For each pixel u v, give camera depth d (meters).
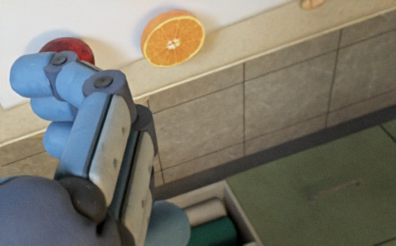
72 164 0.117
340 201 1.729
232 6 0.587
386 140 1.838
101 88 0.139
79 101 0.146
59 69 0.155
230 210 1.944
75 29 0.561
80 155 0.119
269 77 1.746
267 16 0.611
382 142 1.837
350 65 1.795
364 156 1.818
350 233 1.649
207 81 1.694
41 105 0.175
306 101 1.877
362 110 1.989
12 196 0.105
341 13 0.635
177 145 1.886
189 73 0.648
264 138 1.973
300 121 1.950
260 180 1.858
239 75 1.707
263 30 0.625
